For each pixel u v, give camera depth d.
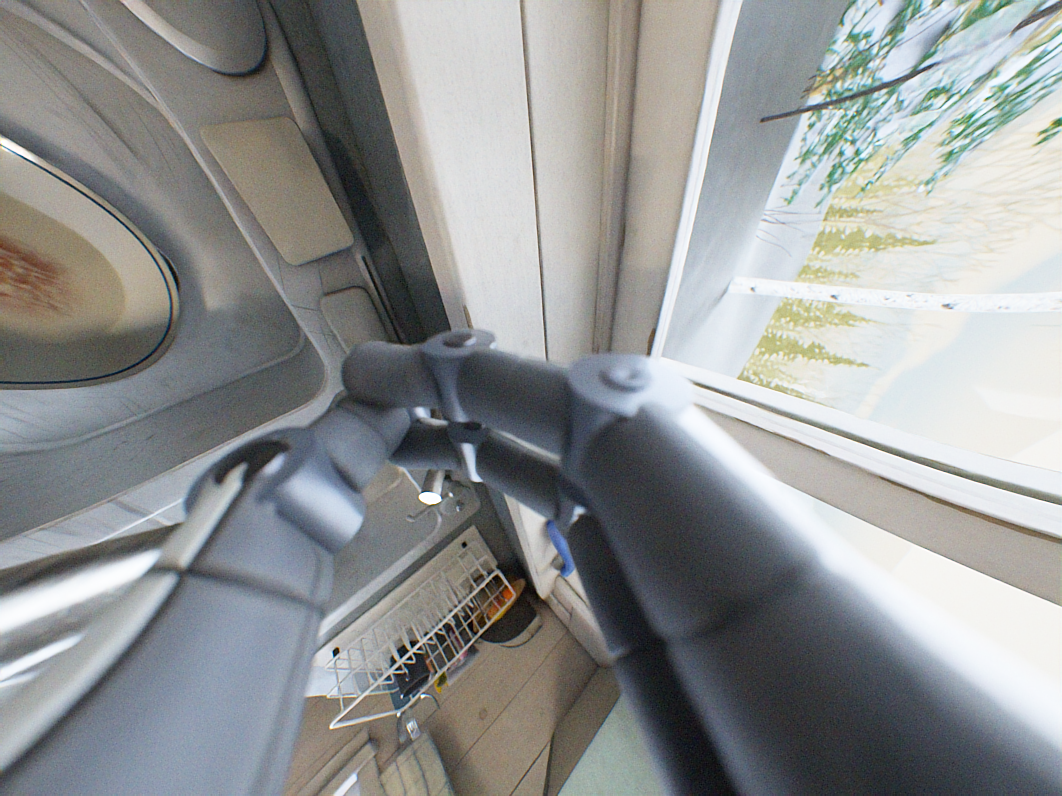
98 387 0.244
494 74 0.083
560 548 0.363
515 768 0.761
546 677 0.966
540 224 0.127
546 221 0.128
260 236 0.187
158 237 0.236
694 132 0.109
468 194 0.097
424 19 0.064
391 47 0.065
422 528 0.530
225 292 0.293
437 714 0.899
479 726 0.862
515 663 1.017
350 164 0.207
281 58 0.151
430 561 0.548
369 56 0.129
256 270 0.307
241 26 0.133
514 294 0.135
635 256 0.163
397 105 0.076
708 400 0.184
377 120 0.157
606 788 0.346
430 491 0.166
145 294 0.239
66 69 0.181
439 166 0.086
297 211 0.177
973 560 0.102
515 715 0.880
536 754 0.785
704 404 0.181
